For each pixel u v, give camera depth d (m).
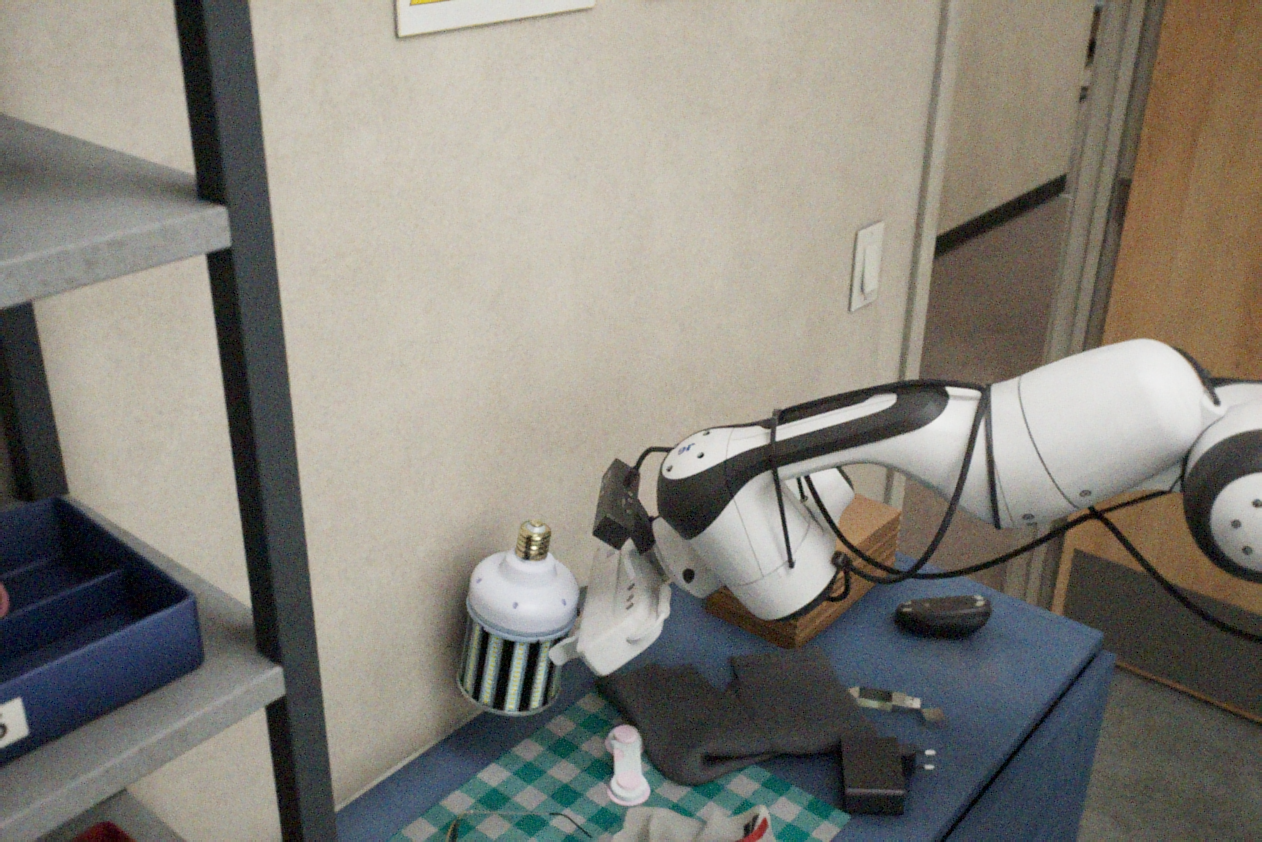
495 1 1.087
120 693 0.665
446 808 1.225
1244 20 2.339
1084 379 0.917
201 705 0.673
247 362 0.627
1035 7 5.661
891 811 1.221
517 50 1.130
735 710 1.342
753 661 1.437
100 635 0.721
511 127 1.151
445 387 1.181
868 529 1.541
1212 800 2.549
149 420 0.943
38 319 0.854
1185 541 2.734
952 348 4.653
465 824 1.206
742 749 1.268
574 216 1.255
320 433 1.078
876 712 1.368
